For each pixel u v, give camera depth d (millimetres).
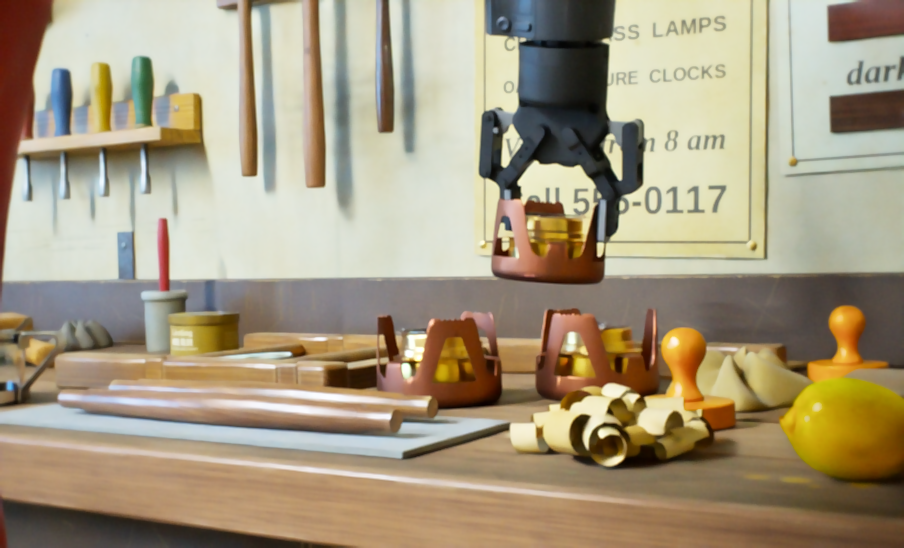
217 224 1587
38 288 1749
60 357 1096
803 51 1166
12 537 887
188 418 809
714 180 1218
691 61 1227
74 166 1732
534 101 959
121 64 1673
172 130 1550
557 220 1002
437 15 1393
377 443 713
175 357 1052
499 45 1346
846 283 1134
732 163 1207
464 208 1383
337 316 1458
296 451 720
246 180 1558
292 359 1079
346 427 740
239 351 1194
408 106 1419
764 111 1188
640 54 1256
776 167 1188
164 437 786
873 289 1121
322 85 1438
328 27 1478
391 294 1415
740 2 1198
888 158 1127
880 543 507
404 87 1421
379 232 1448
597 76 952
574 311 1002
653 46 1248
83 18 1711
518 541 600
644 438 652
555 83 946
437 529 626
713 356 910
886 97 1121
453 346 916
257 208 1549
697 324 1214
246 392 858
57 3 1739
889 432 570
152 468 736
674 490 579
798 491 573
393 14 1426
